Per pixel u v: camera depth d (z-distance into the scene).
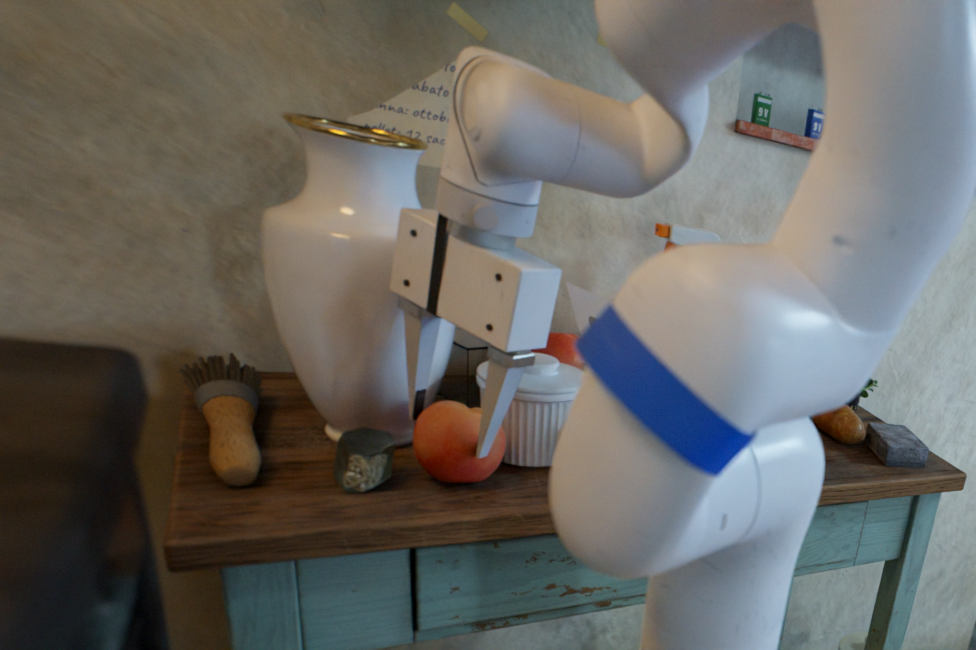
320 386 0.729
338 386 0.728
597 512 0.400
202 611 0.979
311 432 0.785
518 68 0.550
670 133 0.593
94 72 0.776
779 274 0.372
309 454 0.744
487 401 0.702
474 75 0.566
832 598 1.676
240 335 0.885
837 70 0.352
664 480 0.379
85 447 0.299
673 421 0.354
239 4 0.796
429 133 0.912
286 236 0.670
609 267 1.102
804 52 1.363
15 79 0.765
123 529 0.348
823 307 0.389
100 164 0.794
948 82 0.338
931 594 1.888
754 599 0.504
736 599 0.498
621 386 0.356
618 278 1.116
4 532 0.250
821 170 0.380
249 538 0.609
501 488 0.768
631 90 1.024
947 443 1.688
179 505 0.627
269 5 0.805
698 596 0.497
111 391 0.342
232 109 0.816
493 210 0.617
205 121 0.811
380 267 0.693
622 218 1.085
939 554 1.840
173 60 0.790
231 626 0.645
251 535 0.610
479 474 0.748
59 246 0.803
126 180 0.803
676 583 0.503
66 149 0.784
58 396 0.328
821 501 0.958
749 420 0.367
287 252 0.673
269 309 0.890
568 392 0.809
